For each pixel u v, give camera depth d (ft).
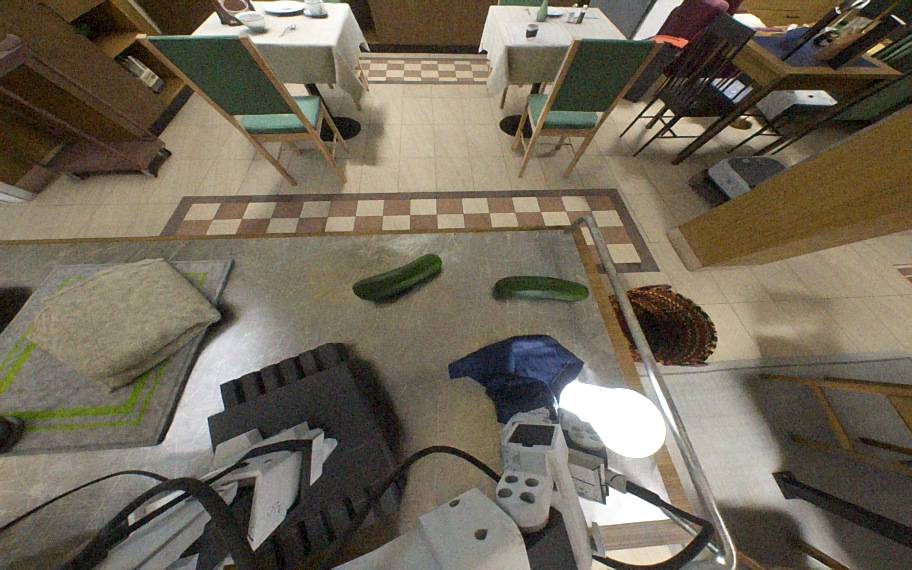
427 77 8.336
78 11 4.983
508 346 1.016
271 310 1.129
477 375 1.019
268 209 5.403
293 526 0.702
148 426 0.896
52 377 0.960
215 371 1.001
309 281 1.204
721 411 3.784
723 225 4.282
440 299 1.181
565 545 0.284
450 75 8.450
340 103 7.439
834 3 8.756
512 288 1.072
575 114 4.853
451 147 6.618
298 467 0.580
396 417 0.945
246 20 4.018
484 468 0.438
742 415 3.767
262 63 3.319
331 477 0.742
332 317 1.122
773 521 3.194
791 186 3.415
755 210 3.828
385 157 6.339
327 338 1.077
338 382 0.865
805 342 4.367
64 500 0.805
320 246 1.302
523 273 1.264
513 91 8.084
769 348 4.291
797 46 4.250
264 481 0.473
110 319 0.974
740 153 6.898
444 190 5.849
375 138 6.694
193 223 5.161
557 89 3.998
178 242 1.285
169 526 0.337
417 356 1.054
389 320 1.124
